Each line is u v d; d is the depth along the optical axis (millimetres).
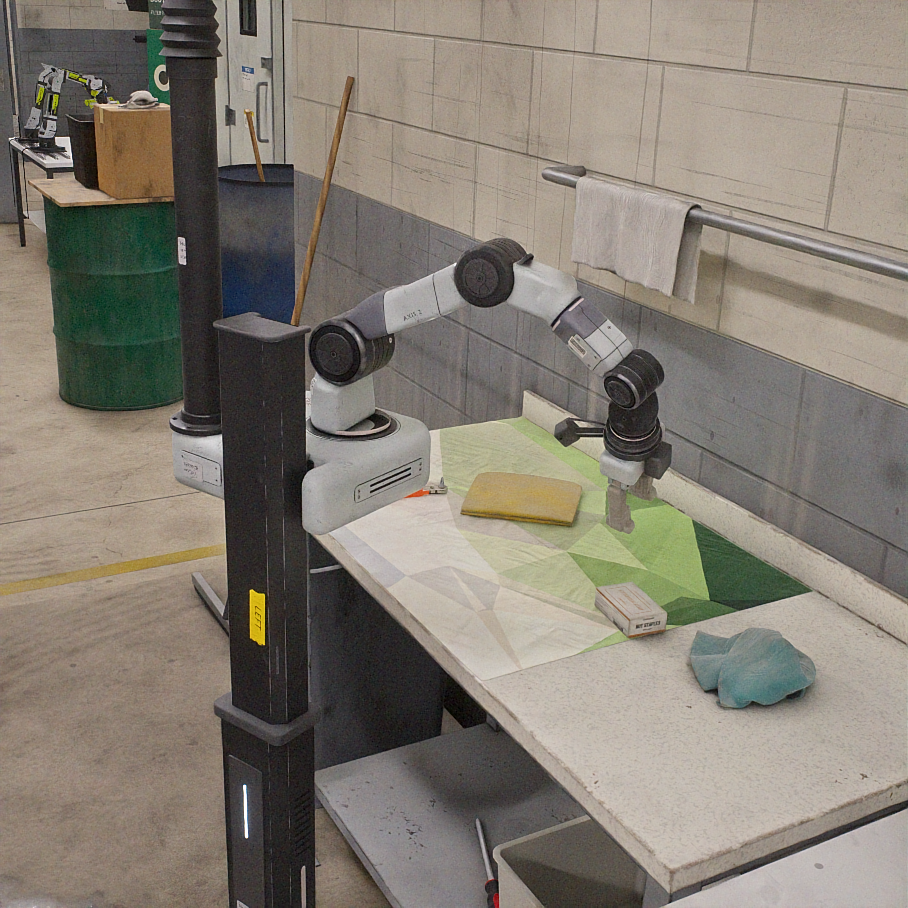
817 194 1734
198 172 1393
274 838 1554
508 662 1595
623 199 1962
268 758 1509
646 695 1535
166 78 5452
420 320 1425
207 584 3560
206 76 1359
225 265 5463
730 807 1329
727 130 1878
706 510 2024
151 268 4952
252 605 1464
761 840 1284
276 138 6530
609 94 2127
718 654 1631
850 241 1693
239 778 1554
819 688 1566
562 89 2250
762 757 1418
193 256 1428
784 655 1520
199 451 1489
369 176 3038
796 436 1843
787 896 1099
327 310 3406
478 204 2583
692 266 1887
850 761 1417
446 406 2850
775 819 1312
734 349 1937
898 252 1622
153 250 4935
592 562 1884
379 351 1488
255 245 5367
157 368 5110
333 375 1484
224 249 5436
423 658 2766
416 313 1423
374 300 1437
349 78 3021
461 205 2648
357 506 1441
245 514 1425
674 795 1345
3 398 5199
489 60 2460
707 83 1902
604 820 1328
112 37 11576
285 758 1512
